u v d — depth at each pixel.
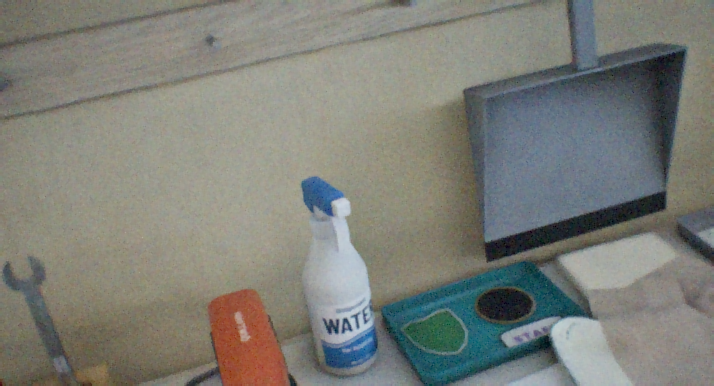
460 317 0.990
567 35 0.971
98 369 0.888
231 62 0.832
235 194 0.923
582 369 0.867
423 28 0.906
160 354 0.987
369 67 0.906
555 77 0.895
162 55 0.806
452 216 1.037
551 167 0.983
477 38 0.934
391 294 1.062
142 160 0.869
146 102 0.842
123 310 0.943
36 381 0.948
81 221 0.877
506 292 1.017
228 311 0.787
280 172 0.929
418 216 1.020
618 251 1.057
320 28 0.846
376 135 0.948
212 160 0.895
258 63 0.862
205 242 0.938
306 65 0.881
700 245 1.047
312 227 0.854
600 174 1.007
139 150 0.862
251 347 0.730
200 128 0.874
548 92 0.954
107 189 0.870
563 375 0.880
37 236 0.869
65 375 0.850
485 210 0.957
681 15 1.012
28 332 0.916
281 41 0.839
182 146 0.876
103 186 0.867
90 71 0.790
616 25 0.988
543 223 1.002
